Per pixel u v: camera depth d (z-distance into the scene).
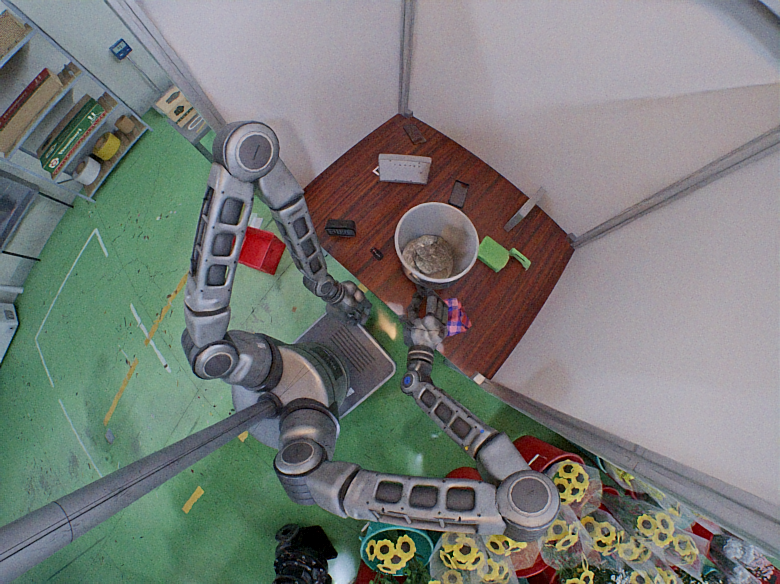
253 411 0.542
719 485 0.115
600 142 0.563
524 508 0.265
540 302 0.971
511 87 0.640
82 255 1.798
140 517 1.360
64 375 1.573
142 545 1.304
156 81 1.965
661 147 0.419
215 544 1.354
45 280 1.762
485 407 1.568
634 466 0.207
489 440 0.423
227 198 0.354
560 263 0.997
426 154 1.080
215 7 0.275
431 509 0.317
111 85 1.582
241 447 1.522
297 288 1.702
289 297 1.693
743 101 0.219
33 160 1.339
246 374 0.562
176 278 1.727
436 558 1.060
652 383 0.288
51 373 1.574
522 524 0.250
